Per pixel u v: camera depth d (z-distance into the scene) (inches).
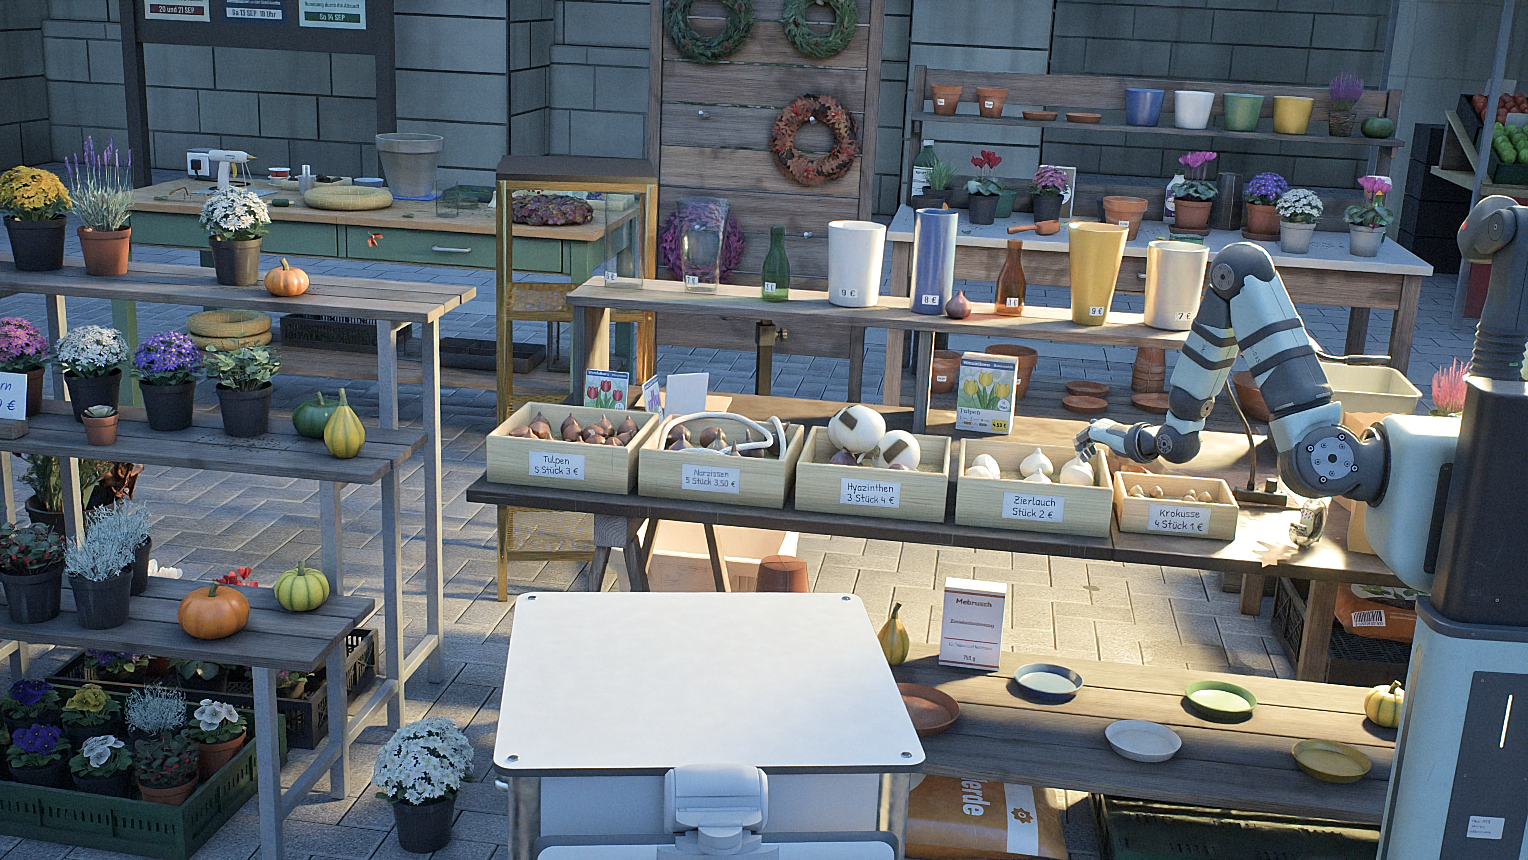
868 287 122.40
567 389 213.60
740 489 104.26
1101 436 99.15
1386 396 148.80
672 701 65.67
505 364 156.12
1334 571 97.62
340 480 115.53
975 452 110.25
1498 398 77.16
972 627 125.52
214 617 107.80
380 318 124.30
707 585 139.12
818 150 210.46
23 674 138.98
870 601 167.42
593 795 60.89
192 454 117.80
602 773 60.00
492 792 125.24
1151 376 217.77
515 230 203.29
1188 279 117.98
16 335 123.35
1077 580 176.01
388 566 130.33
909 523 102.39
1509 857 83.04
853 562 178.51
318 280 134.40
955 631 125.89
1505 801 82.18
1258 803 107.56
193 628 107.87
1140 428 97.05
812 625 74.05
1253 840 122.13
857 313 120.83
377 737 133.31
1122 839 121.45
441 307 126.45
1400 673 154.07
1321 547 101.23
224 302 126.02
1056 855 115.59
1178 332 118.98
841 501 103.37
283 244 210.14
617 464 105.11
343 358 225.08
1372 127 204.98
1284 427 86.43
